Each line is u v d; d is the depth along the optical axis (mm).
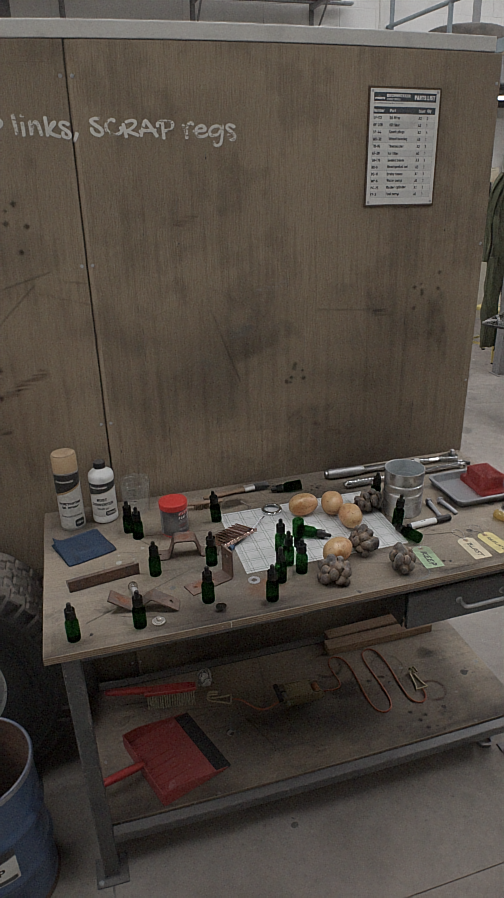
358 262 1835
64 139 1501
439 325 1992
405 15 6395
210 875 1637
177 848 1707
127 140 1541
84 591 1480
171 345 1771
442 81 1703
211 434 1910
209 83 1544
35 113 1463
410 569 1503
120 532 1719
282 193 1698
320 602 1427
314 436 2015
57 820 1786
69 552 1612
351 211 1771
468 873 1622
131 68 1484
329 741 1838
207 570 1402
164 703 1984
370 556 1590
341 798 1838
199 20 5895
